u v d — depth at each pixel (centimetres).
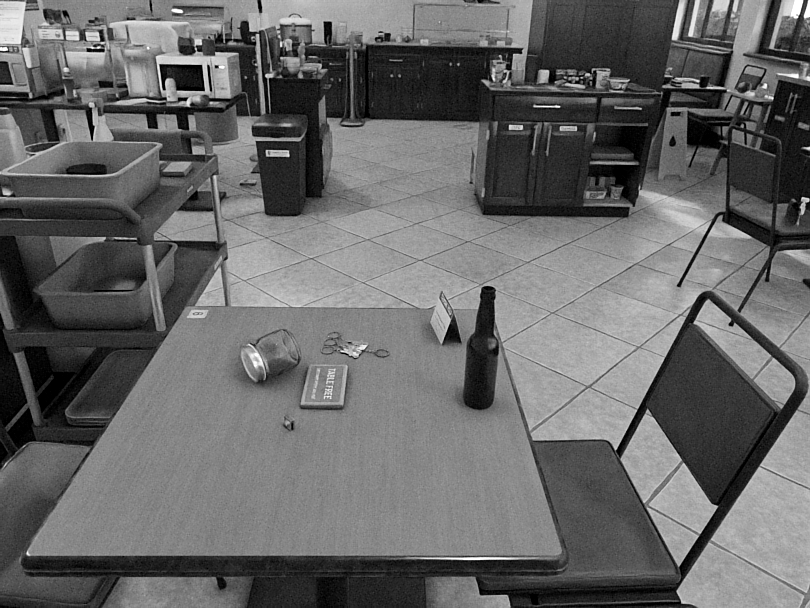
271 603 154.6
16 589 106.4
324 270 344.3
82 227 159.2
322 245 377.7
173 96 400.2
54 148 182.9
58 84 422.7
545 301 316.1
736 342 283.1
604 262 364.4
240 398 115.0
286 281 330.2
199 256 230.7
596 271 352.2
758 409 105.1
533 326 292.0
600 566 113.5
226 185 486.6
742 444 106.9
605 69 428.8
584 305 313.2
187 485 94.6
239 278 332.6
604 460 139.5
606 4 418.8
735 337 287.2
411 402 115.1
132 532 86.3
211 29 716.2
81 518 88.3
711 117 557.9
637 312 307.6
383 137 659.7
